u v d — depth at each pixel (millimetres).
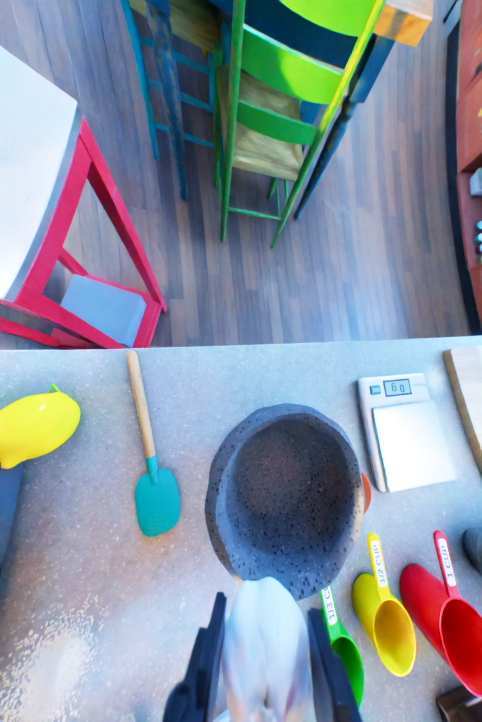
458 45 2068
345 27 695
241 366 355
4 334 1012
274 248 1476
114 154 1269
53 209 395
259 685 114
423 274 1839
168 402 316
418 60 2083
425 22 858
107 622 268
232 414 339
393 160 1911
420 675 360
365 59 944
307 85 773
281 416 234
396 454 373
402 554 383
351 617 344
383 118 1927
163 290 1224
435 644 329
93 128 1260
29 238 368
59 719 255
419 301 1783
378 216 1793
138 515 282
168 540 291
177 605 286
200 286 1288
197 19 984
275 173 1031
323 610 302
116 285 1031
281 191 1561
